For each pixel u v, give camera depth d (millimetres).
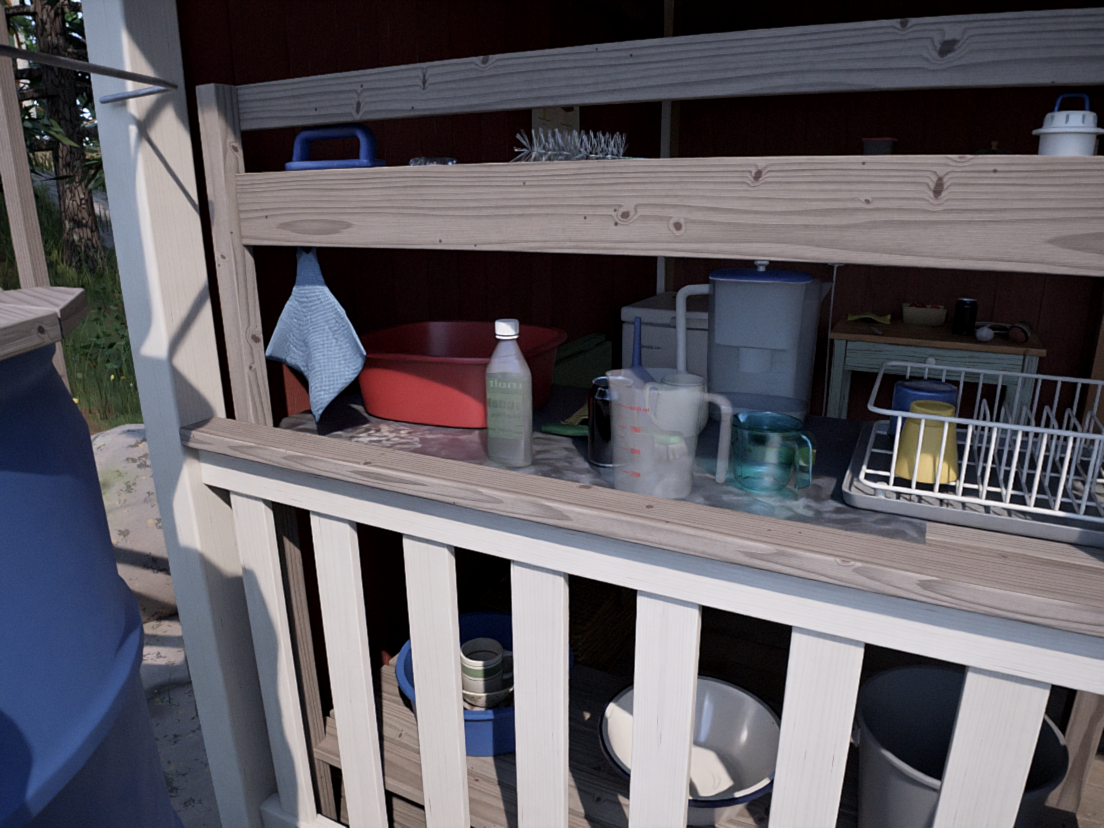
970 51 626
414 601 1007
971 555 682
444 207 889
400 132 1515
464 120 1708
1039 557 761
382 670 1563
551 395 1397
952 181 643
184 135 1032
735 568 764
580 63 787
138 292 1051
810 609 738
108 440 2347
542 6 1952
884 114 2523
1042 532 792
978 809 722
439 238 904
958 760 718
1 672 412
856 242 693
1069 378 999
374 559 1621
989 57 621
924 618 687
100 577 529
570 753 1325
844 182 684
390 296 1557
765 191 719
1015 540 801
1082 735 1126
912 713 1154
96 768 497
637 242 792
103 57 959
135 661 558
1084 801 1482
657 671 855
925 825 948
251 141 1189
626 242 797
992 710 690
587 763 1300
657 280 3043
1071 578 636
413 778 1266
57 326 452
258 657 1214
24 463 443
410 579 999
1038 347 2168
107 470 2206
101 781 502
